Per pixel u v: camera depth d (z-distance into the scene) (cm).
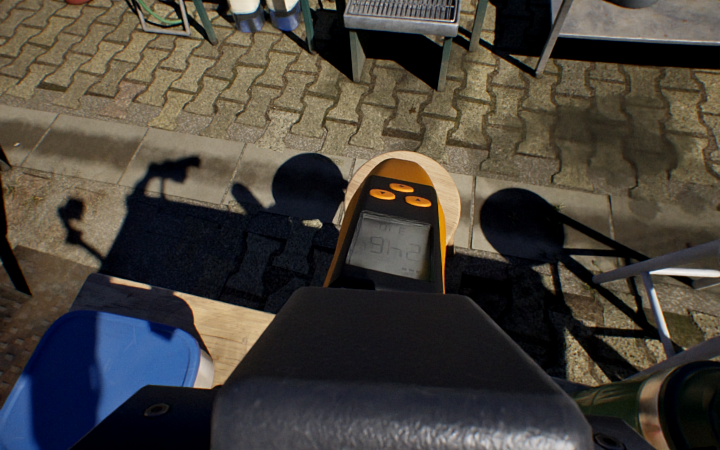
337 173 150.9
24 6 220.1
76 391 37.0
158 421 6.1
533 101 160.1
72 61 195.1
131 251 141.0
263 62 184.3
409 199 12.9
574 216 134.7
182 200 150.7
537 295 122.2
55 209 152.7
